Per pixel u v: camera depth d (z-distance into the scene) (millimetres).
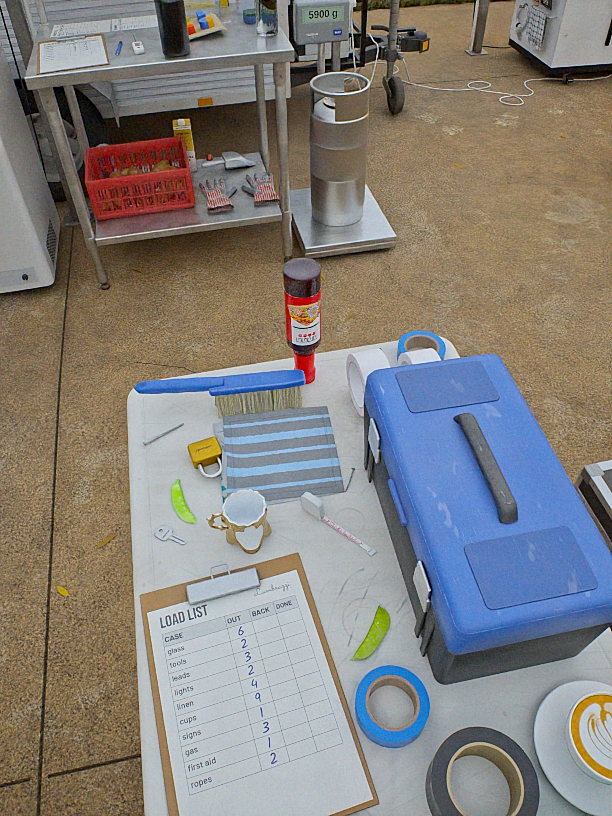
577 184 3061
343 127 2348
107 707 1442
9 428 2033
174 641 800
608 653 783
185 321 2385
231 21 2205
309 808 671
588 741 663
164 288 2528
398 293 2482
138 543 903
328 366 1146
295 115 3650
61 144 2073
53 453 1959
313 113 2381
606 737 665
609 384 2126
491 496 736
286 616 821
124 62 1940
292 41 3122
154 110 2953
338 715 737
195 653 790
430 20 4874
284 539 904
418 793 682
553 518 714
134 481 978
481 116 3612
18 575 1675
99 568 1687
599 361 2204
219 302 2460
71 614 1599
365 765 700
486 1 4091
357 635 806
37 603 1620
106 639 1553
